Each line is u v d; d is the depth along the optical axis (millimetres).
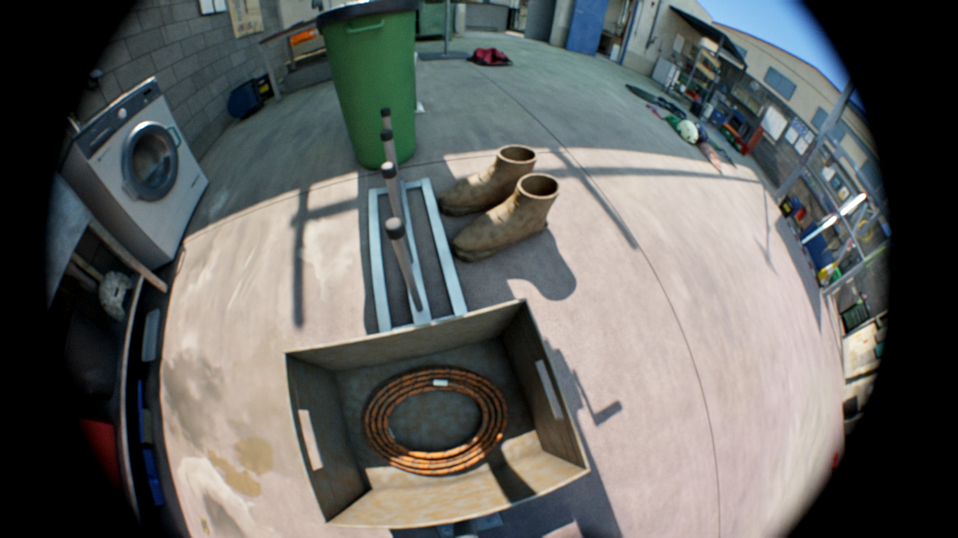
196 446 230
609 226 763
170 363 343
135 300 265
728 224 896
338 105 1249
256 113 1434
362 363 441
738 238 844
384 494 297
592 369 513
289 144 1002
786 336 473
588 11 2688
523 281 636
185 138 809
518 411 450
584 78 1994
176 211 584
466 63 1827
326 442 295
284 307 550
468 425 432
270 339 495
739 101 2665
